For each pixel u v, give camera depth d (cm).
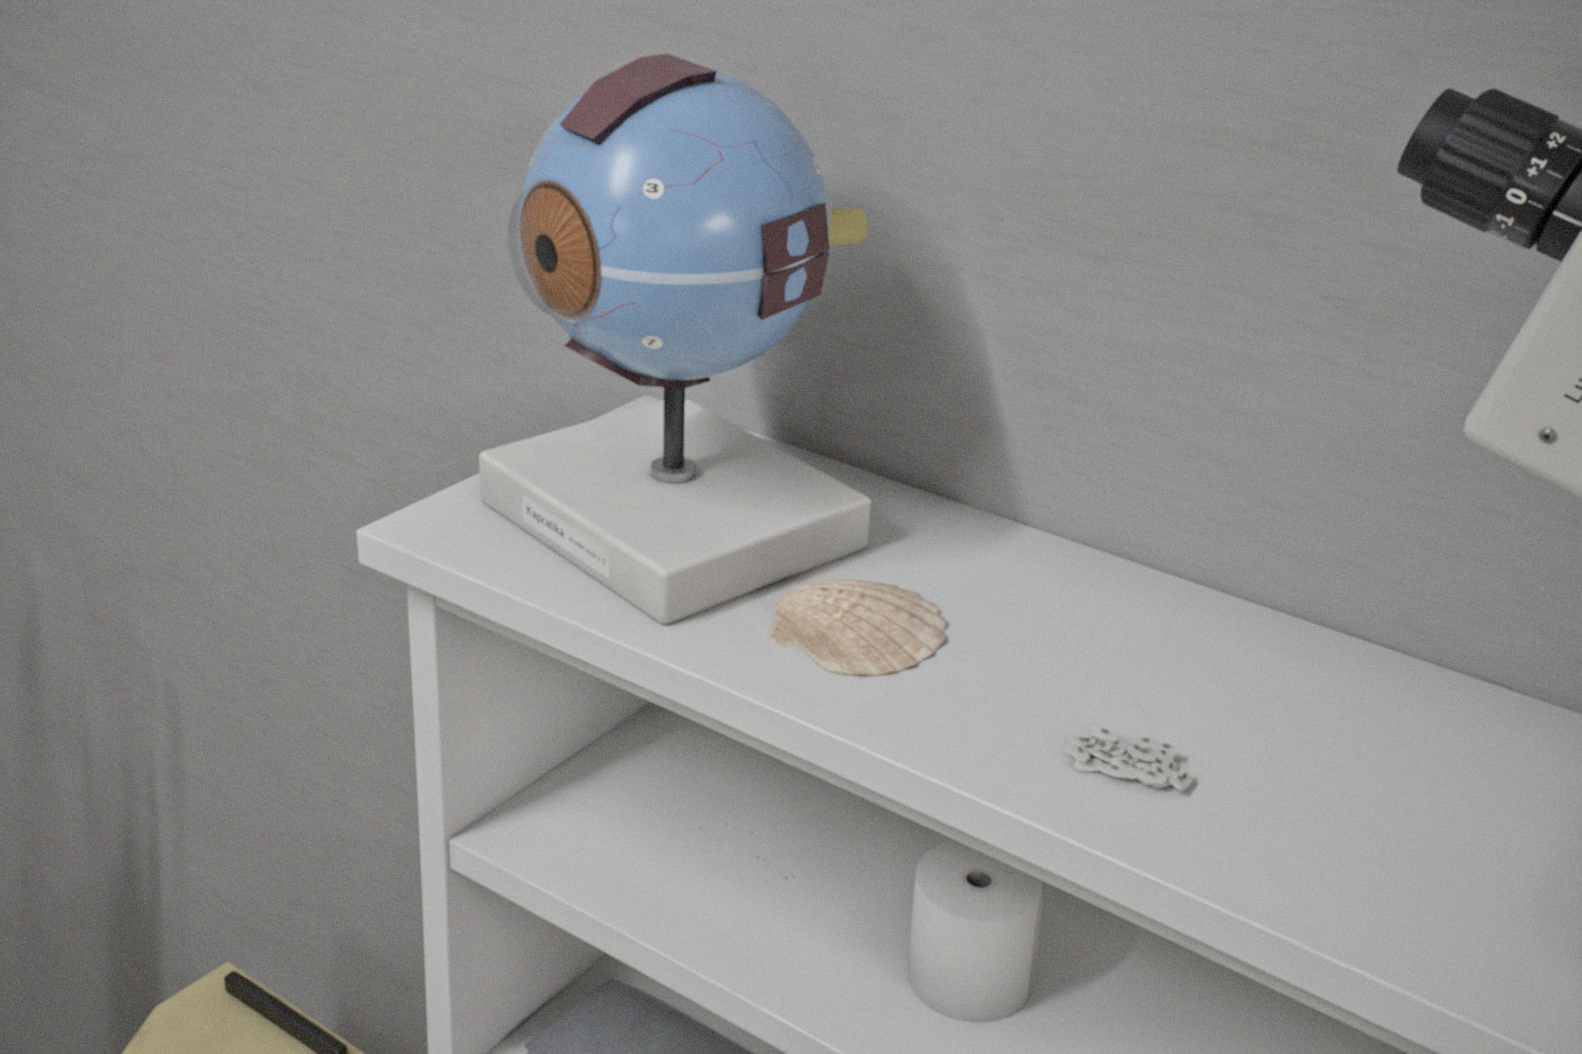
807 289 78.4
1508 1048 59.3
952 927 81.1
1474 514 76.0
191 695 140.9
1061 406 85.7
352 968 141.2
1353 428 77.7
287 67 109.1
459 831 93.7
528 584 81.7
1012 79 81.2
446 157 104.0
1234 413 80.6
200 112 115.2
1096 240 81.5
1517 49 69.0
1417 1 70.3
